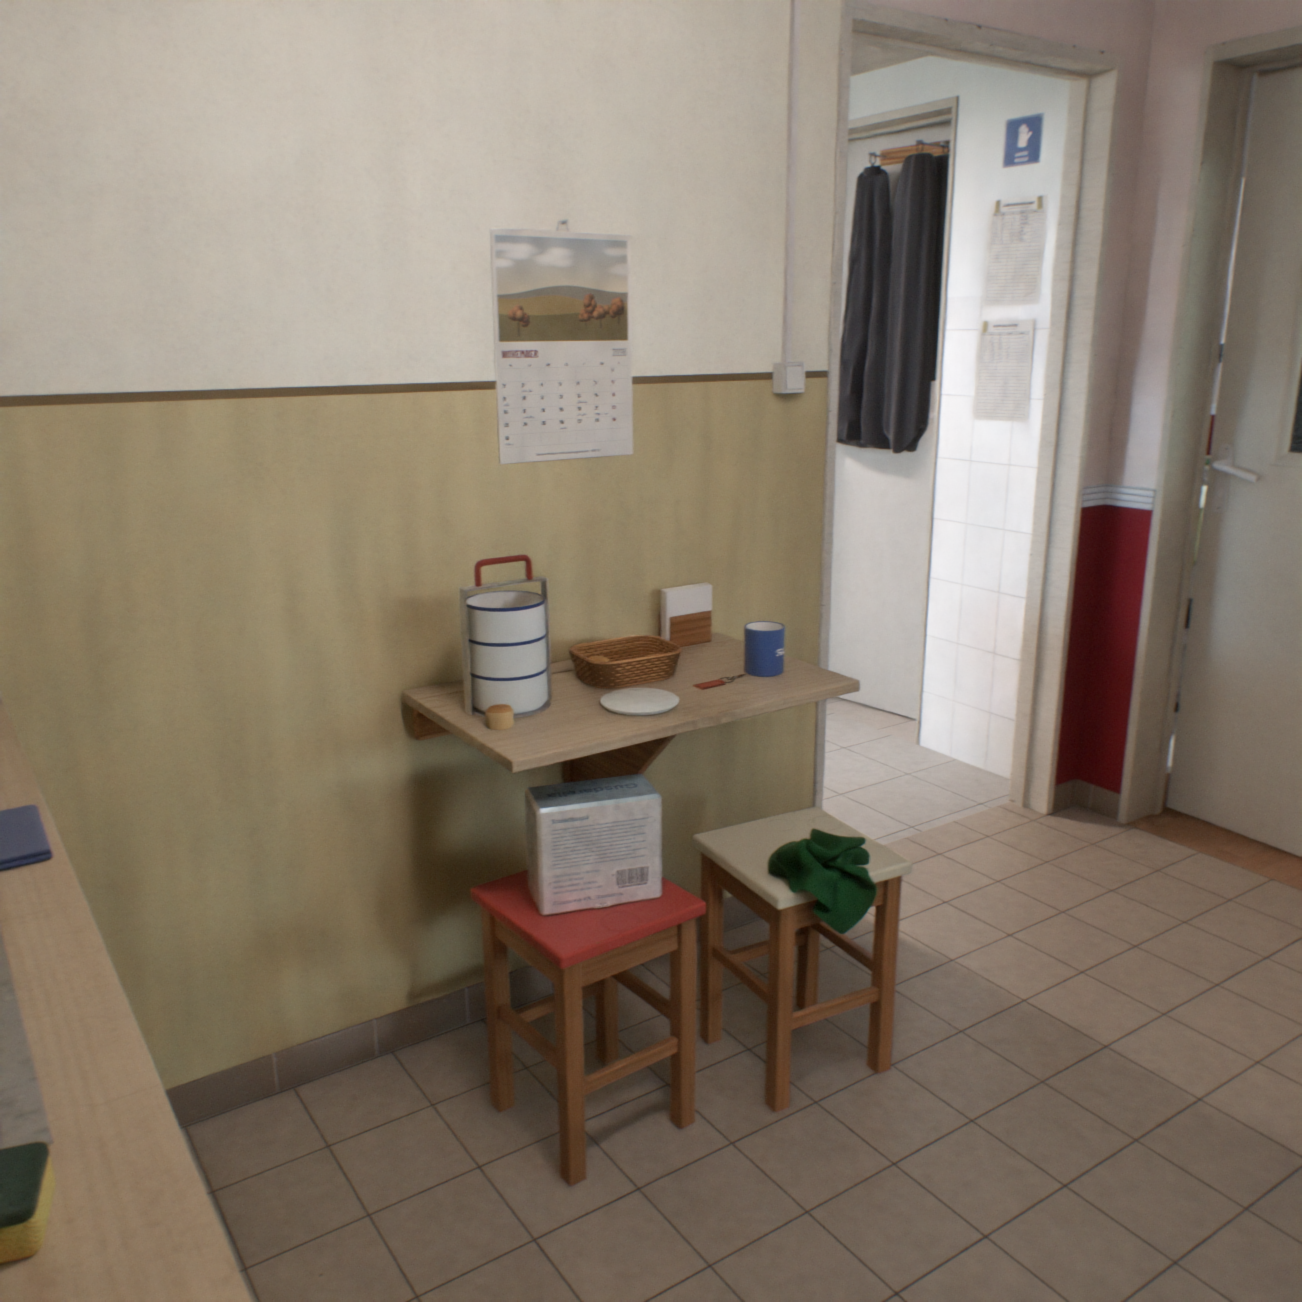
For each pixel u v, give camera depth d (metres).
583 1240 1.815
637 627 2.419
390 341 1.987
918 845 3.205
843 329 4.042
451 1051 2.298
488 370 2.101
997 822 3.351
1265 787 3.156
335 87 1.845
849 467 4.245
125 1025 0.879
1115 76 2.861
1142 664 3.204
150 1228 0.678
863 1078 2.204
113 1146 0.747
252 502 1.916
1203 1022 2.373
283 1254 1.792
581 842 1.894
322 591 2.018
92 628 1.820
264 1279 1.745
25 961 0.970
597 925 1.883
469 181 2.003
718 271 2.335
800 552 2.630
